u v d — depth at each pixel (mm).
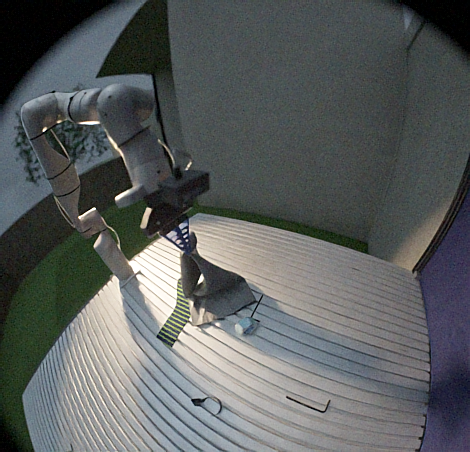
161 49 1343
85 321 410
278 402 283
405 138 736
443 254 332
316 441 198
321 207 1851
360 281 502
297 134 1369
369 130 969
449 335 220
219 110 1474
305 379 308
